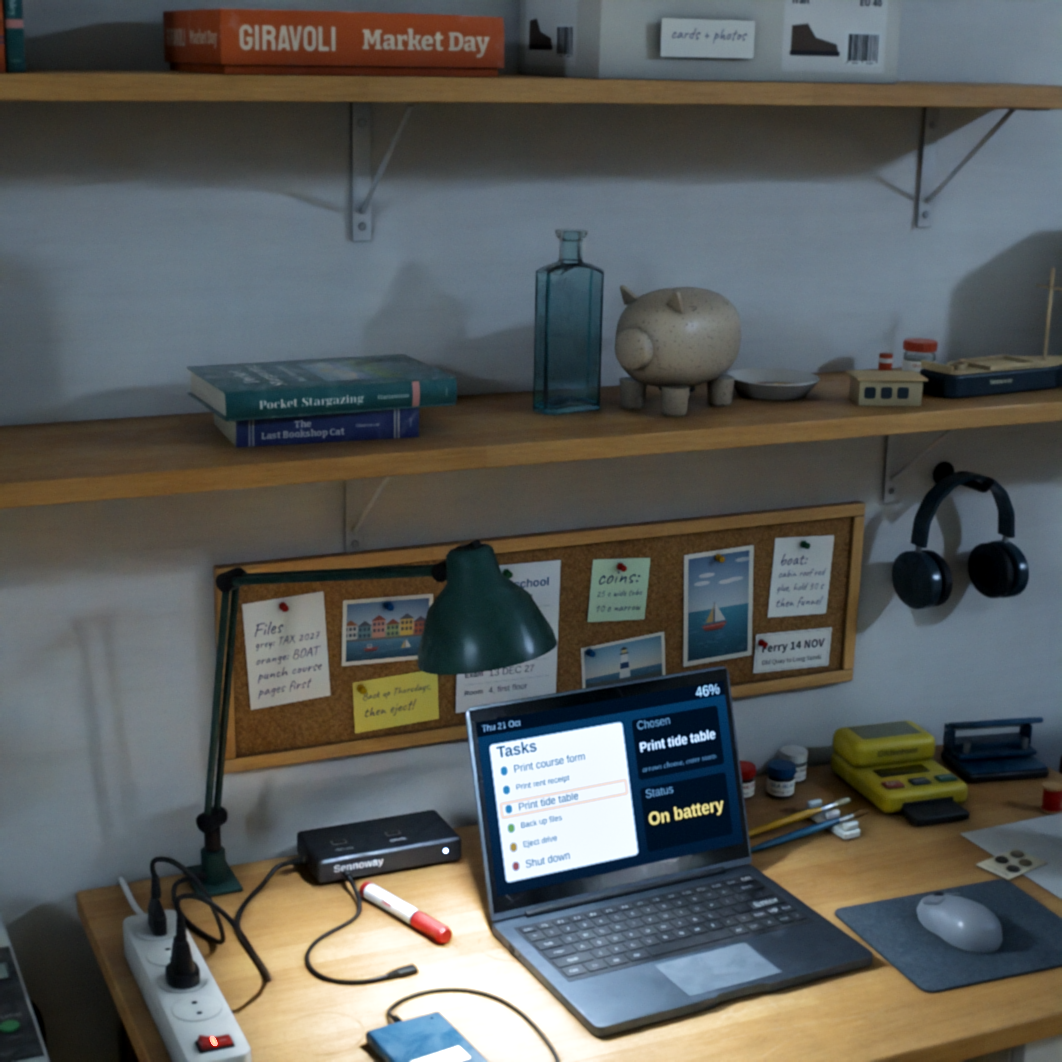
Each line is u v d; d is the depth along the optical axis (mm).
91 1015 1917
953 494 2227
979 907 1768
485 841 1771
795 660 2174
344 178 1797
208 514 1828
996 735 2242
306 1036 1583
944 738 2228
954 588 2267
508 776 1787
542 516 1991
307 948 1739
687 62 1674
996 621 2310
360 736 1953
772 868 1931
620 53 1647
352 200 1801
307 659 1901
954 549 2250
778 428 1799
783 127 1992
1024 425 2247
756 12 1688
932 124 2065
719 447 1775
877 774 2113
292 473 1595
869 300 2100
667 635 2087
